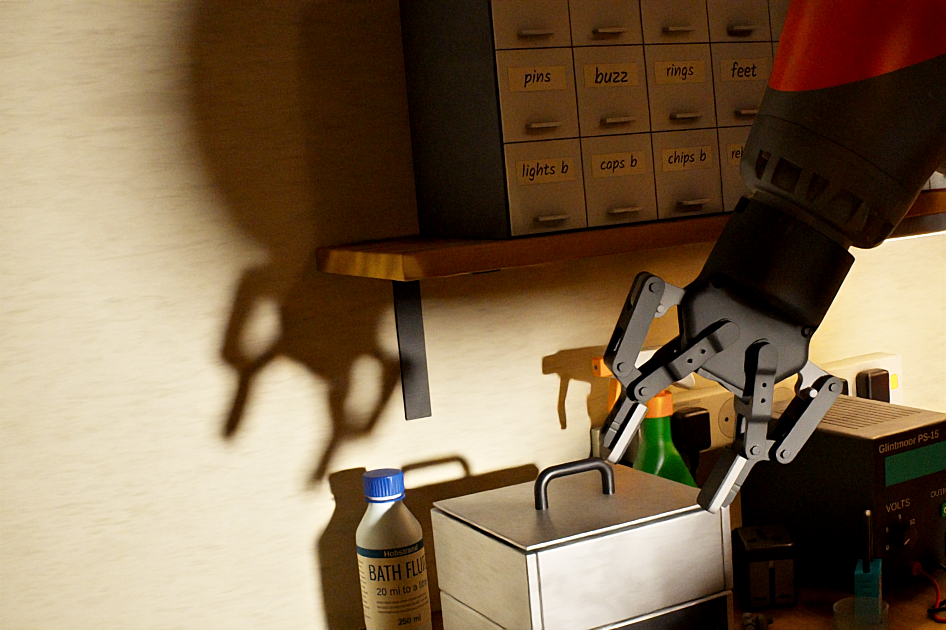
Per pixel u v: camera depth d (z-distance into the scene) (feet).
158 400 3.368
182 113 3.343
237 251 3.439
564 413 3.933
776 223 2.250
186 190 3.364
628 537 2.965
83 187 3.239
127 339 3.320
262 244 3.469
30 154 3.170
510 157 3.124
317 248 3.529
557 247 3.165
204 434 3.432
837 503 3.585
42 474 3.239
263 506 3.520
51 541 3.259
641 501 3.134
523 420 3.870
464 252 3.052
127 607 3.362
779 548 3.483
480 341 3.787
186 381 3.400
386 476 3.430
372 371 3.640
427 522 3.750
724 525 3.091
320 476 3.591
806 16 2.244
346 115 3.551
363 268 3.215
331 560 3.622
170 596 3.415
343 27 3.527
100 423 3.301
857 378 4.299
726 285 2.317
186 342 3.393
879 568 3.315
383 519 3.431
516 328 3.838
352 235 3.585
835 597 3.538
